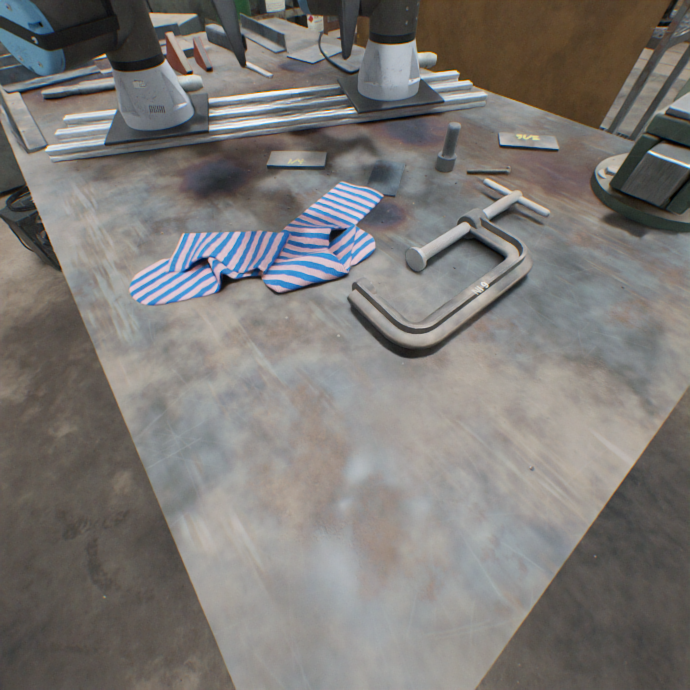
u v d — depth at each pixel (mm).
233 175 549
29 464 1146
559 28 1358
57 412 1256
